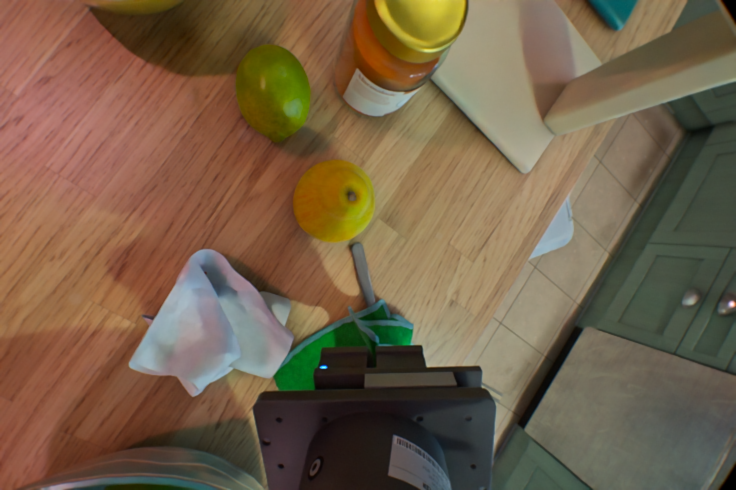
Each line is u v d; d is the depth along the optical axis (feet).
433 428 0.407
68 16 0.728
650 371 3.766
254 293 0.796
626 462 3.460
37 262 0.749
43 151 0.736
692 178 4.764
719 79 0.641
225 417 0.894
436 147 1.002
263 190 0.873
